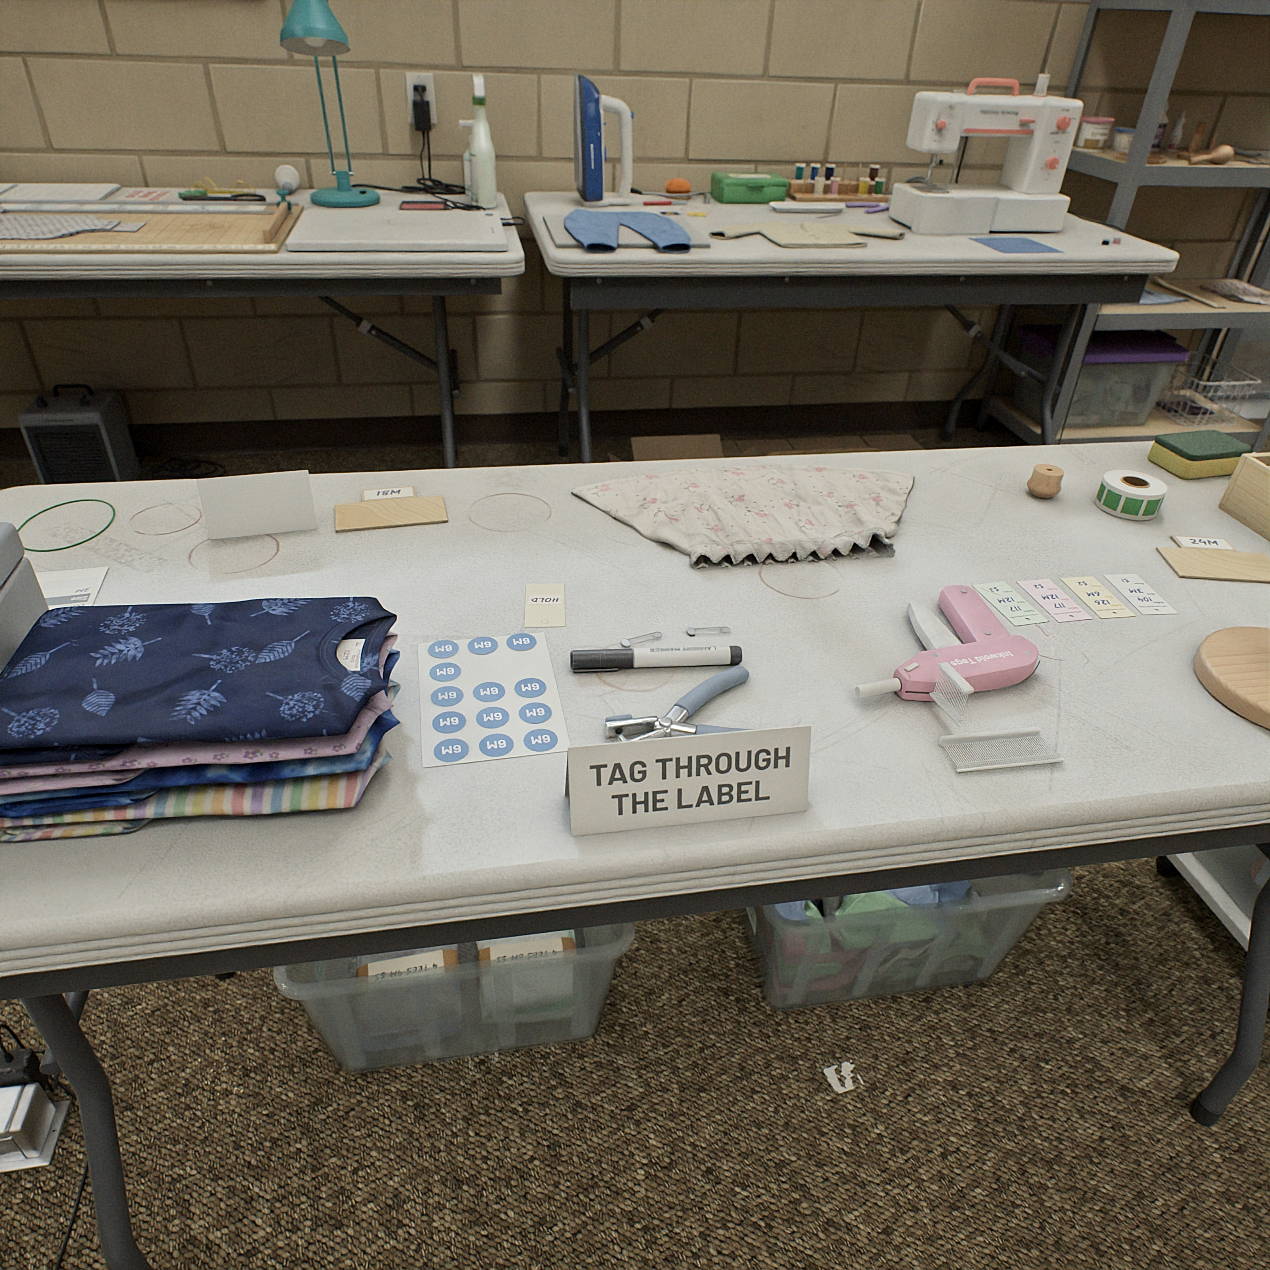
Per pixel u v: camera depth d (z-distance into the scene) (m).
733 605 0.817
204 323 2.547
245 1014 1.270
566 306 2.452
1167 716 0.711
